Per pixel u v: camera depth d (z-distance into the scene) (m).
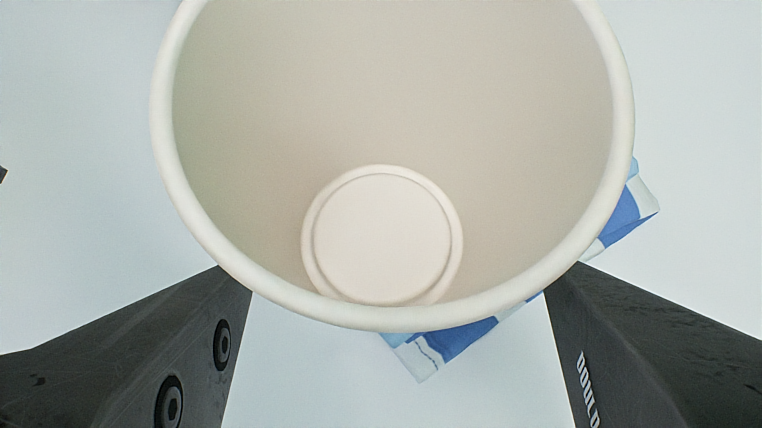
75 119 0.332
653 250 0.299
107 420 0.058
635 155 0.308
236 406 0.298
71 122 0.332
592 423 0.080
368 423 0.293
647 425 0.062
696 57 0.315
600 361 0.077
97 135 0.329
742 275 0.294
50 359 0.068
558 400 0.289
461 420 0.290
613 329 0.073
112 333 0.075
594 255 0.296
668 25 0.319
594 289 0.087
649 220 0.301
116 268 0.315
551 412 0.288
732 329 0.072
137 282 0.313
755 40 0.314
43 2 0.346
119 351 0.070
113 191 0.323
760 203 0.299
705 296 0.293
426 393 0.293
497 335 0.296
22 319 0.313
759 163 0.303
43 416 0.057
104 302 0.312
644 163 0.307
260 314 0.306
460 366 0.295
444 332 0.291
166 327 0.077
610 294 0.085
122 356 0.069
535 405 0.289
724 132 0.307
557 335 0.099
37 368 0.066
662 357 0.065
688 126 0.309
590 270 0.096
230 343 0.097
